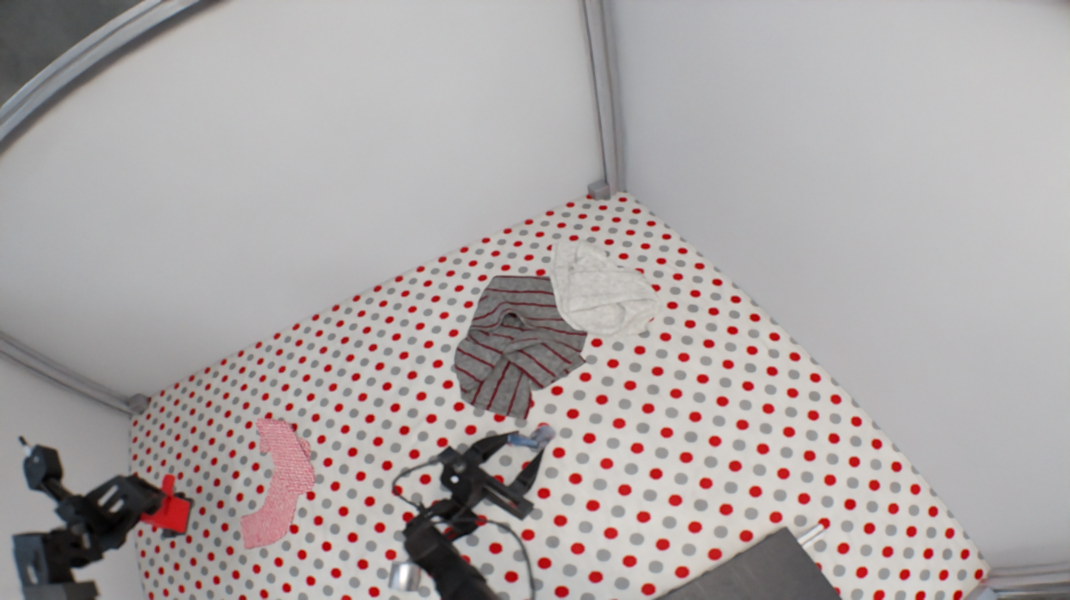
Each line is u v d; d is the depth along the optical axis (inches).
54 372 25.46
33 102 13.03
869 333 20.35
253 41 18.72
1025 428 11.90
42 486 10.05
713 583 18.60
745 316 29.47
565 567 21.50
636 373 28.47
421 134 28.42
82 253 21.95
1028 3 5.47
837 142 16.35
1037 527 11.04
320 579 22.62
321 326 36.13
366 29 21.13
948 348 15.45
